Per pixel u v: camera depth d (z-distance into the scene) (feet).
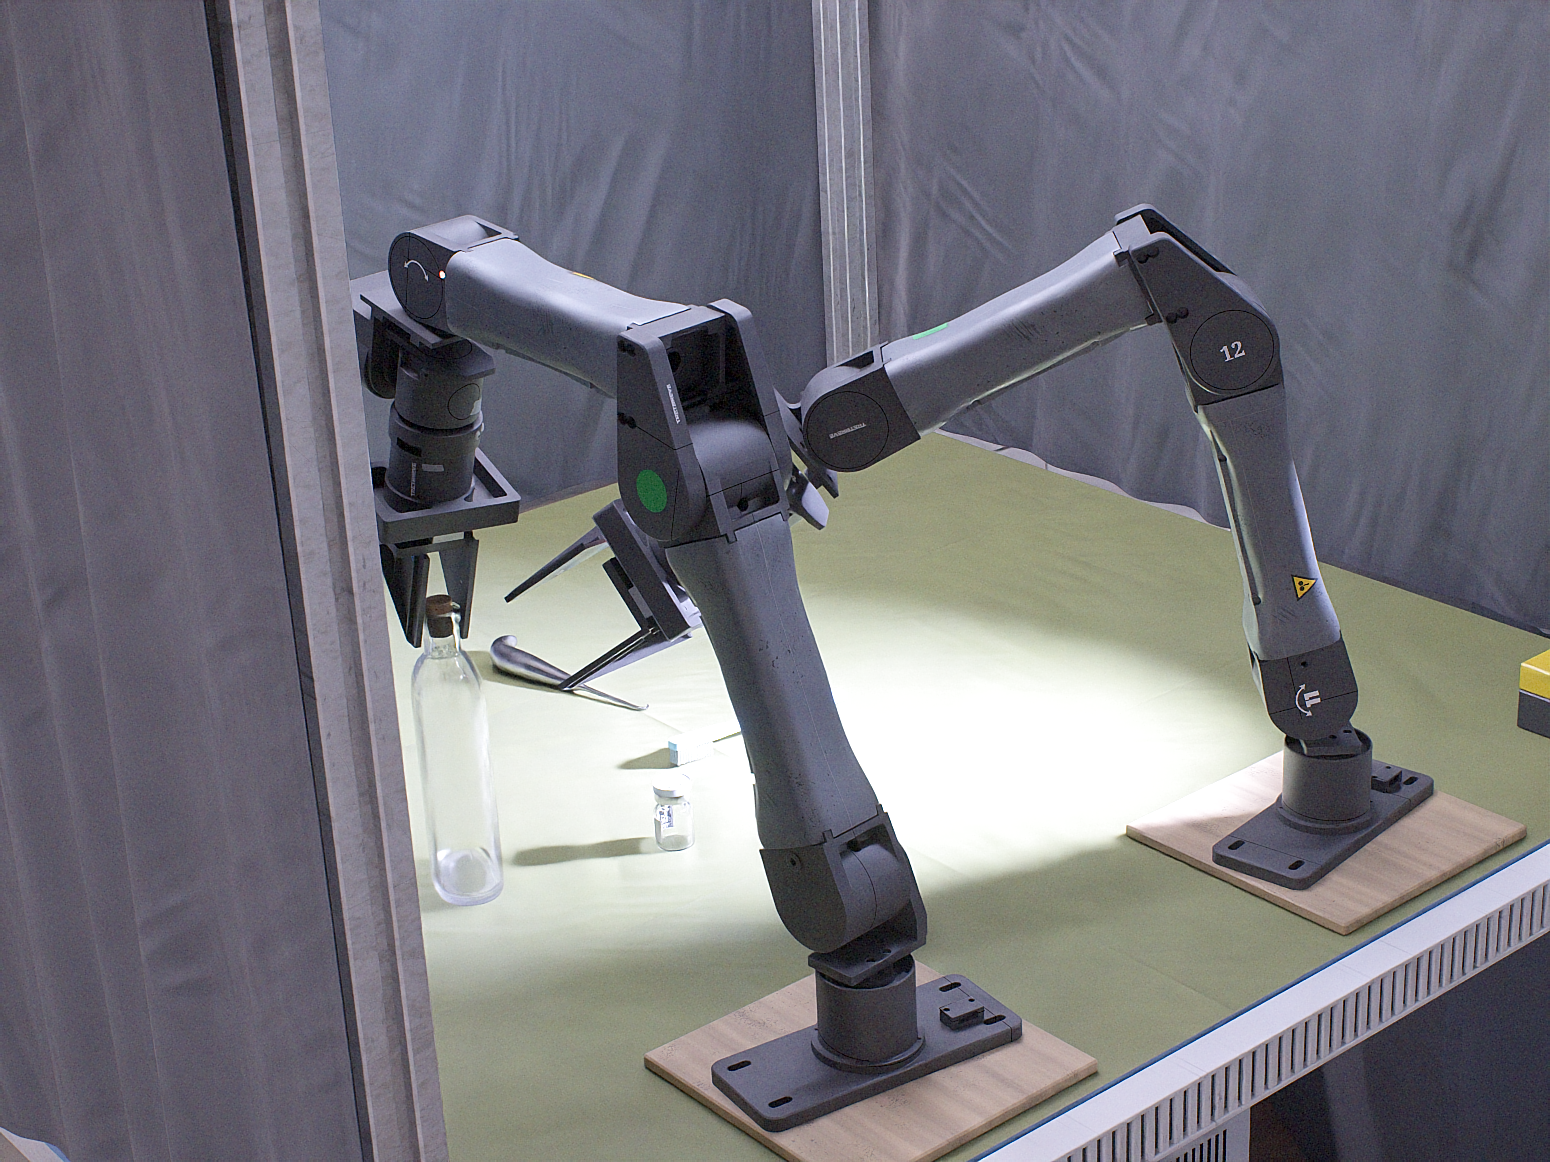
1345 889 5.926
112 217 3.825
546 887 6.176
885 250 9.001
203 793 4.193
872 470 8.624
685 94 8.410
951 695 7.028
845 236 8.801
